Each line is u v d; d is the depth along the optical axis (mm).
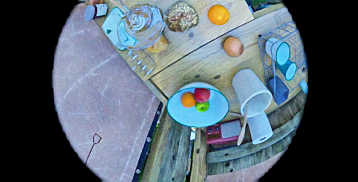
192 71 427
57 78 149
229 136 484
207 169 513
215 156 520
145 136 410
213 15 267
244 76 344
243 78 342
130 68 508
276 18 219
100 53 376
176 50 386
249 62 359
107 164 191
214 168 471
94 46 351
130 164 266
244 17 268
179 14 271
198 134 651
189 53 394
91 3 219
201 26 321
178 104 487
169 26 317
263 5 650
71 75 217
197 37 346
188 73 435
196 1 272
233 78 407
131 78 503
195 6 283
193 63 406
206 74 424
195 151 547
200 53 378
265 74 352
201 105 439
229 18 285
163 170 342
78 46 265
